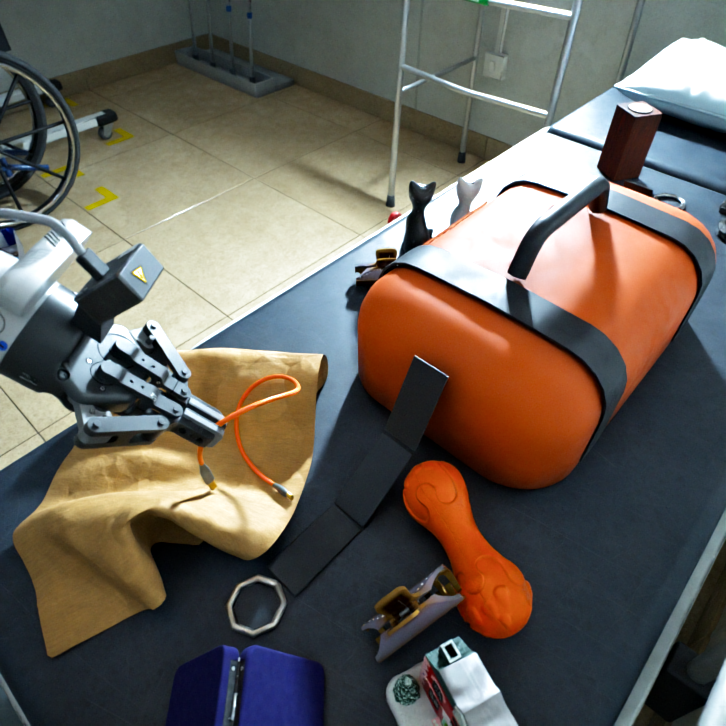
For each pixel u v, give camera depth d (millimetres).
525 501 559
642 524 544
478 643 467
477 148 2393
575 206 562
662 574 510
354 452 596
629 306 549
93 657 454
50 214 2066
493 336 515
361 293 776
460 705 352
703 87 1090
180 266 1860
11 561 508
